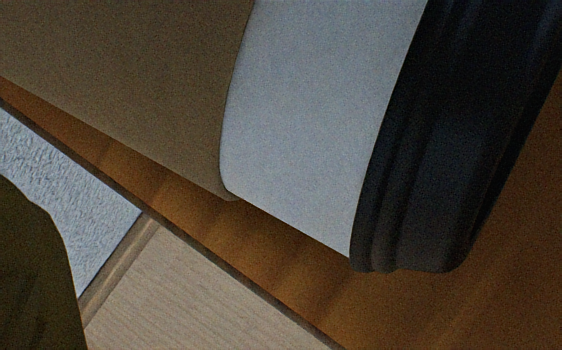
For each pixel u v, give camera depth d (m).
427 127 0.168
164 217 0.237
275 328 0.979
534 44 0.166
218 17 0.172
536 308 0.226
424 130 0.168
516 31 0.165
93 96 0.189
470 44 0.165
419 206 0.175
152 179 0.234
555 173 0.227
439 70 0.165
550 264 0.226
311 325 0.234
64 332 0.133
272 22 0.171
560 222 0.226
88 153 0.237
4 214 0.126
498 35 0.165
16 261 0.126
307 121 0.173
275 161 0.179
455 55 0.165
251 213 0.231
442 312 0.227
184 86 0.178
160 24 0.176
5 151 0.599
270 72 0.173
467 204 0.174
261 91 0.174
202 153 0.184
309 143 0.175
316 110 0.172
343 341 0.232
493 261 0.227
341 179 0.175
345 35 0.168
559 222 0.227
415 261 0.187
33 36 0.187
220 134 0.181
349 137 0.171
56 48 0.186
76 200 0.767
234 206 0.231
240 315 0.981
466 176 0.171
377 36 0.167
